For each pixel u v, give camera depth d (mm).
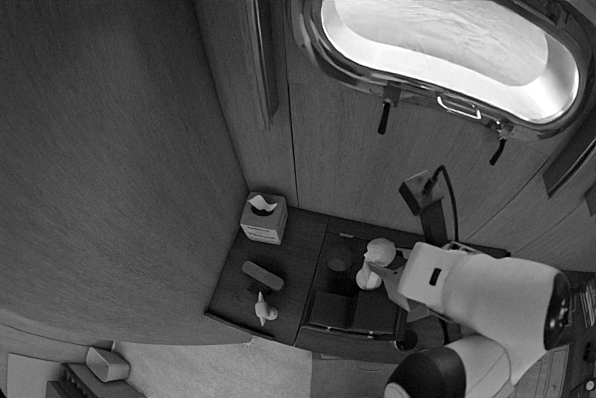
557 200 446
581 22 118
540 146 359
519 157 410
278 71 441
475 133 417
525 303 121
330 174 670
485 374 123
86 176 229
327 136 556
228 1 323
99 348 918
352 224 833
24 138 115
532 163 404
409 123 459
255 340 1230
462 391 115
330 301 584
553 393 401
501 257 726
